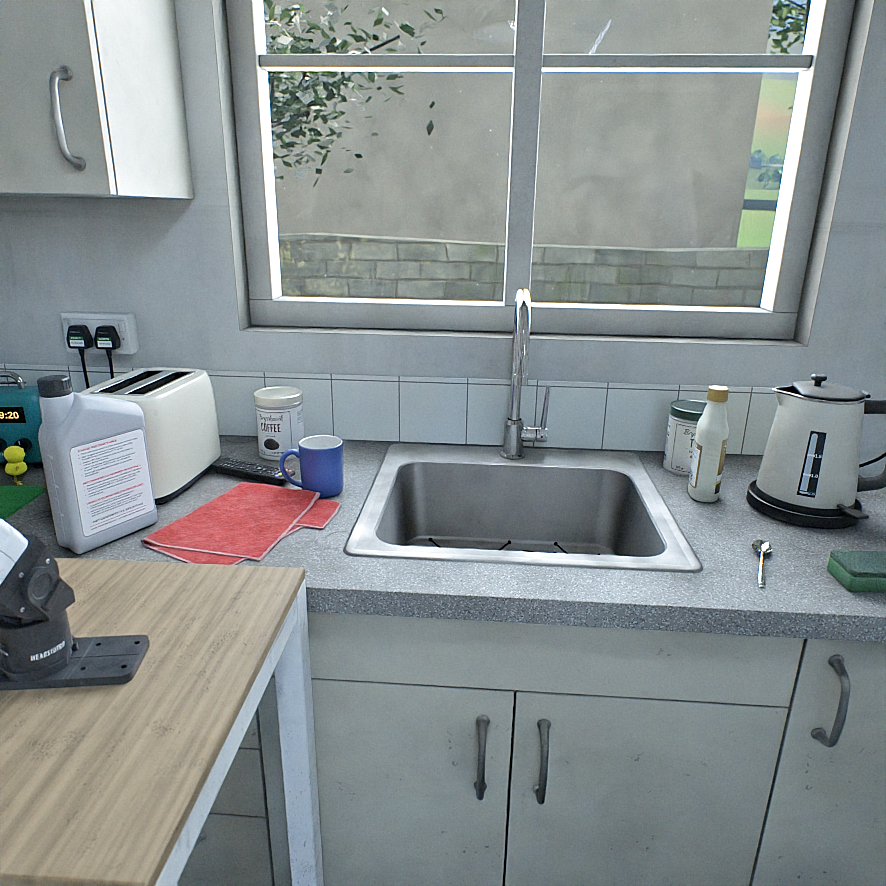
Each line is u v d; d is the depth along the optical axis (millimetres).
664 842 1064
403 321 1475
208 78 1285
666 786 1028
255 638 743
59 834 508
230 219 1368
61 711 631
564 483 1368
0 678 659
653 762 1015
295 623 875
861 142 1240
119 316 1406
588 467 1358
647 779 1026
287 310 1485
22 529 1062
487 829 1082
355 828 1102
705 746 998
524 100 1317
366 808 1086
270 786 1086
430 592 904
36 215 1393
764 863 1063
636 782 1030
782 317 1414
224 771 624
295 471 1314
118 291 1433
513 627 956
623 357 1401
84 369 1434
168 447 1146
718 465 1173
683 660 953
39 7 985
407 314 1469
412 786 1064
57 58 1006
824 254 1310
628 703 984
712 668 954
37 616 644
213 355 1464
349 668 999
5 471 1216
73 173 1058
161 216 1375
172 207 1368
